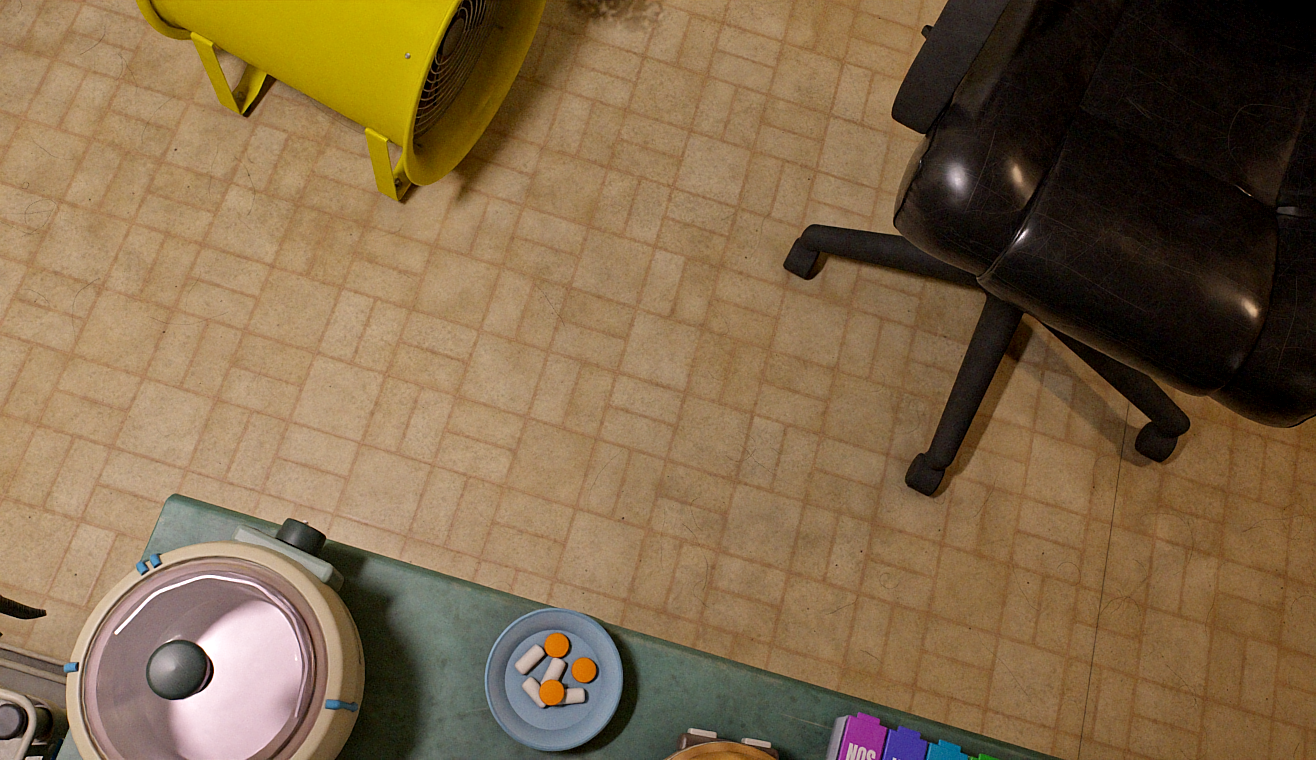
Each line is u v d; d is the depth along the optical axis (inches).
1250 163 49.08
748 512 62.41
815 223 68.14
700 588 60.86
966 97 46.76
